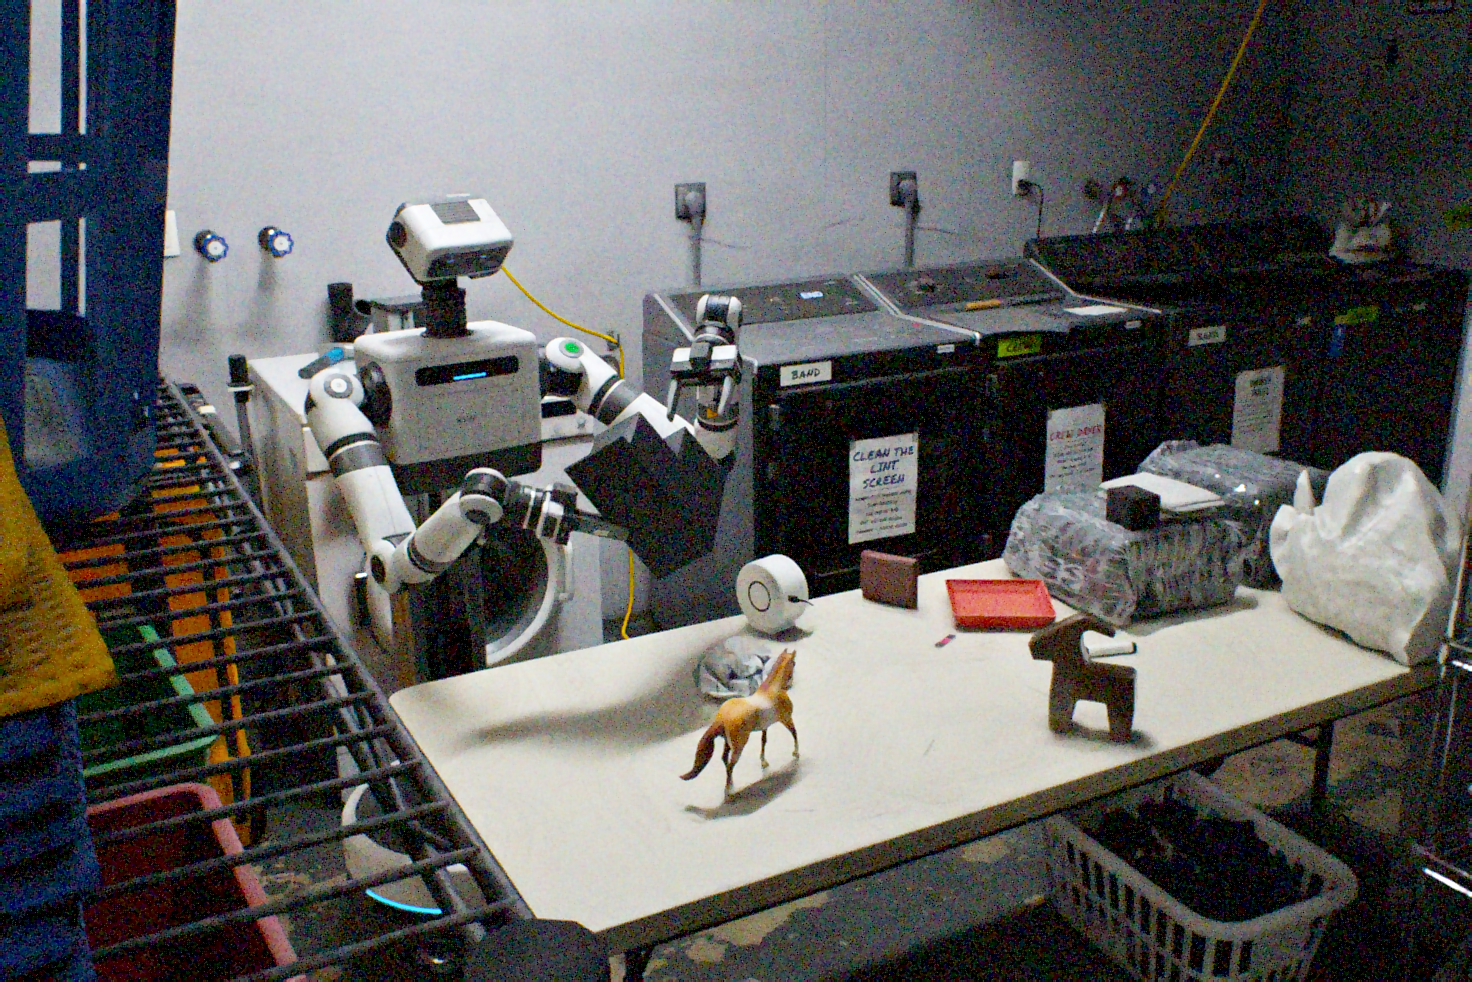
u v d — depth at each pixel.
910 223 4.507
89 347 0.806
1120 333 4.016
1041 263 4.533
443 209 2.368
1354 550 2.254
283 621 0.441
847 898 2.890
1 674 0.238
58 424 0.562
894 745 1.976
